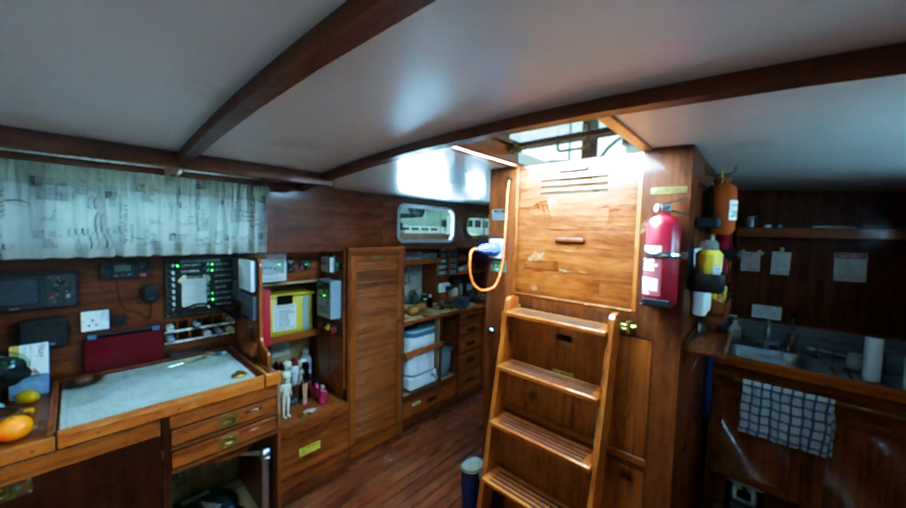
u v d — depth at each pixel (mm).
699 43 585
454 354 3187
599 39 590
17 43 652
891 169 1395
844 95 748
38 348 1406
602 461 1311
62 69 750
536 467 1703
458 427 2813
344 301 2265
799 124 955
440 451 2501
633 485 1404
